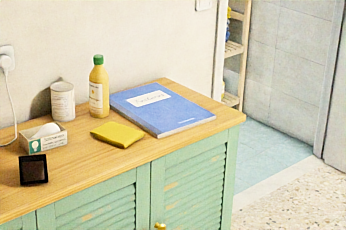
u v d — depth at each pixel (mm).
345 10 3223
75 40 2092
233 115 2138
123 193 1895
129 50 2269
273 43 3725
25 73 2005
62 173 1777
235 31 3923
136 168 1888
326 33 3432
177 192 2066
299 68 3634
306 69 3599
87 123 2051
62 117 2047
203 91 2626
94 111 2076
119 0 2159
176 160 2001
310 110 3660
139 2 2223
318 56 3513
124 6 2183
